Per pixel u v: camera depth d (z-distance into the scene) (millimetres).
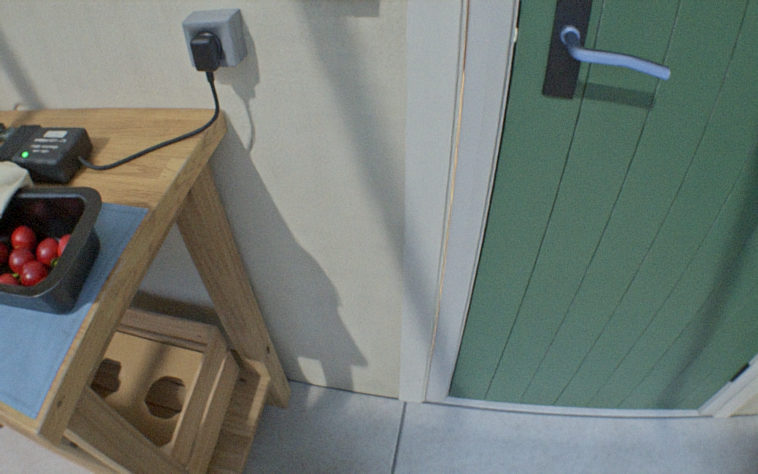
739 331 853
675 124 566
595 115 591
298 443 1186
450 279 864
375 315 990
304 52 591
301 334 1109
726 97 513
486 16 514
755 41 444
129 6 569
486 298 912
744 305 790
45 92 707
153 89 671
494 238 793
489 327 982
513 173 690
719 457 1034
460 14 511
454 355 1066
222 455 970
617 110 577
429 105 608
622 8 477
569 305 885
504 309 928
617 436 1139
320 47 582
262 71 621
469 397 1241
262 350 1036
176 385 1081
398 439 1192
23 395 362
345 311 1000
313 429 1214
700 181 619
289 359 1222
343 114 651
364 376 1210
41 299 391
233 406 1056
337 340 1096
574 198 698
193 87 658
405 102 619
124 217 525
